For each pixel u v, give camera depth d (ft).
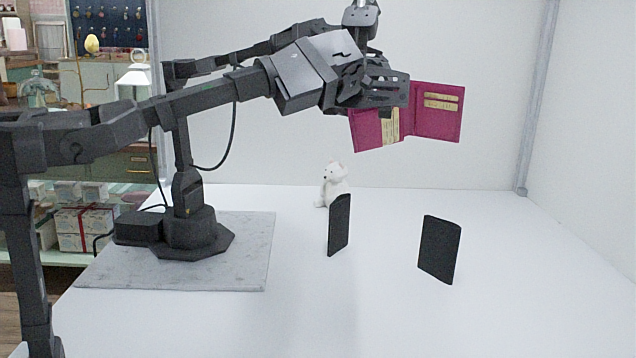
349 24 1.985
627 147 3.551
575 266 3.656
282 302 3.048
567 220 4.358
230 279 3.214
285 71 1.578
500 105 5.007
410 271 3.498
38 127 1.217
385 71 2.042
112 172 6.174
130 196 8.607
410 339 2.731
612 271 3.594
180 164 3.456
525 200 5.062
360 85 1.832
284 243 3.864
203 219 3.529
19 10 16.814
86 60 16.759
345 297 3.132
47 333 1.482
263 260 3.489
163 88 4.819
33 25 17.416
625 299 3.211
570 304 3.134
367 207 4.696
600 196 3.872
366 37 1.994
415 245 3.919
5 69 11.583
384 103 2.016
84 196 8.674
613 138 3.721
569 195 4.337
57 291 7.074
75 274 7.569
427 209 4.705
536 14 4.694
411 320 2.910
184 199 3.457
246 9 4.601
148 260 3.416
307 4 4.603
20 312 1.509
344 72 1.700
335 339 2.708
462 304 3.099
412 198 4.991
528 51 4.819
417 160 5.193
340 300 3.096
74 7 17.274
